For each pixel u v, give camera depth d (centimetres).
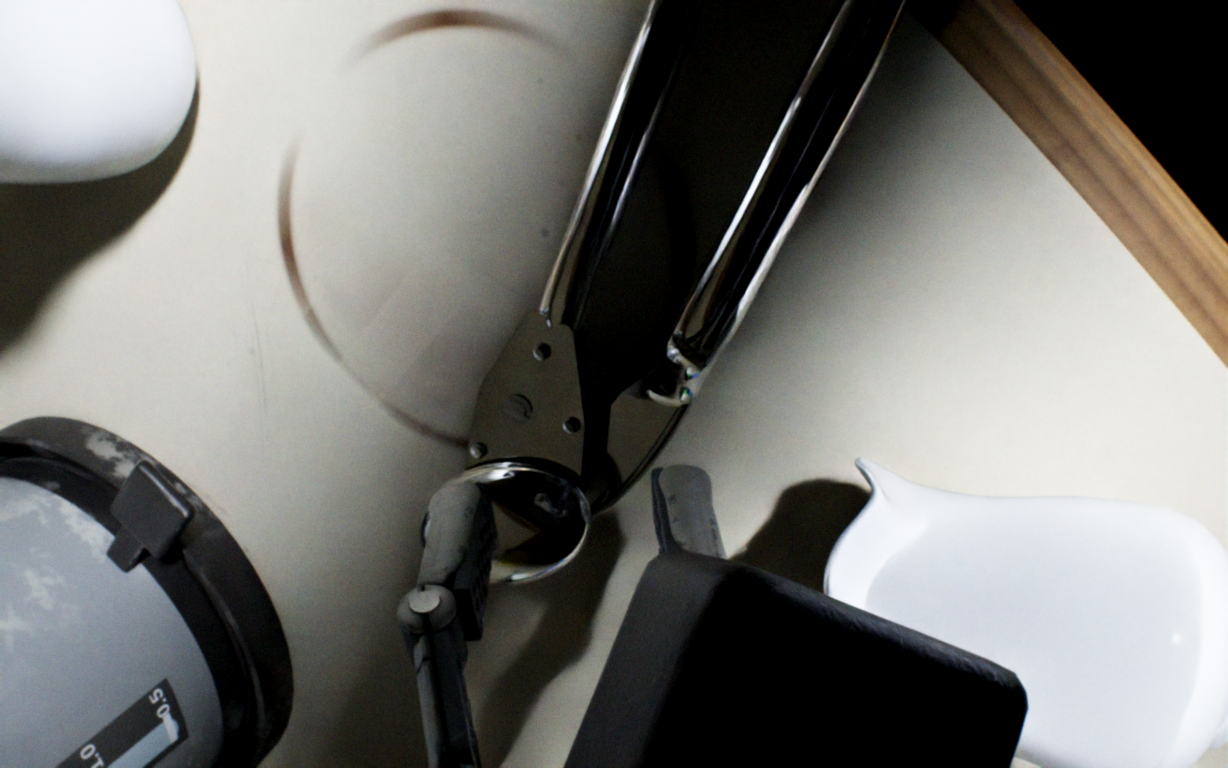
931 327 24.0
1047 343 23.2
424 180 26.7
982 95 21.5
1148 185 21.1
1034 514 21.3
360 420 30.6
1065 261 22.3
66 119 22.5
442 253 27.4
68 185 30.8
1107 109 21.2
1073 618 19.4
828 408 25.7
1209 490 23.2
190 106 28.1
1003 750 5.6
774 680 5.4
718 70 23.1
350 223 27.9
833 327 24.7
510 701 33.5
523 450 26.8
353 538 32.7
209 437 33.1
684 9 21.6
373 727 36.4
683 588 6.0
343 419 30.8
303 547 33.7
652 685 5.7
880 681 5.5
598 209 23.7
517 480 26.3
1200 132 40.5
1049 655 19.4
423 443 30.2
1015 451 24.5
